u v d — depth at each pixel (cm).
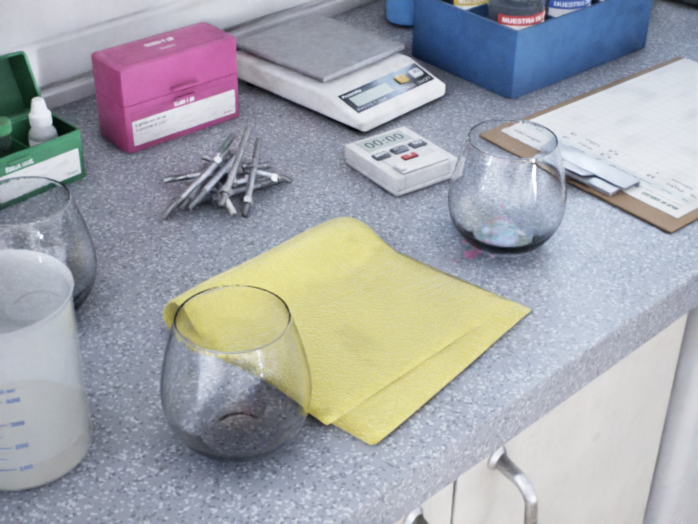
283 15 131.9
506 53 114.7
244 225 95.2
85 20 112.9
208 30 109.6
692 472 114.0
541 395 78.8
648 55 127.0
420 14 122.6
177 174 102.7
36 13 108.7
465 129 110.9
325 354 79.2
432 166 100.1
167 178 99.2
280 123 111.7
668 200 98.5
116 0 114.5
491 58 116.6
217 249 92.0
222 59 108.3
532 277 88.8
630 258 91.3
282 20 131.6
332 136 109.4
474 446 74.9
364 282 86.9
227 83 109.9
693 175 102.4
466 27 117.8
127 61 103.1
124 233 94.0
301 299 84.8
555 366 79.3
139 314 84.2
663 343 99.6
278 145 107.7
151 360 79.6
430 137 109.3
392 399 75.3
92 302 85.5
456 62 120.9
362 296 85.4
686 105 115.0
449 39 120.5
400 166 99.0
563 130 110.0
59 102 114.7
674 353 102.3
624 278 88.8
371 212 97.2
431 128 111.0
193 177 98.9
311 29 120.8
